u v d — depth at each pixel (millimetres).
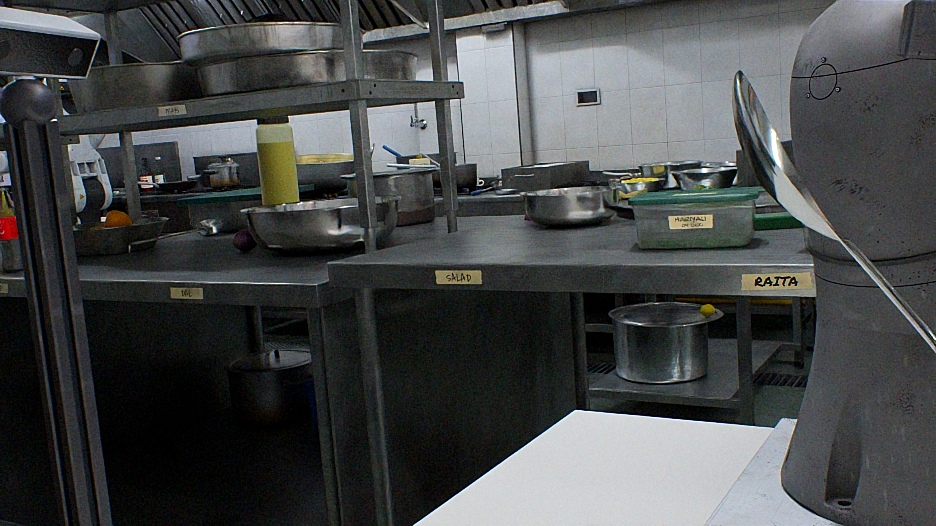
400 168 5364
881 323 741
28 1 2508
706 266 1317
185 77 2376
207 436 2954
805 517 775
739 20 4669
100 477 509
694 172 3188
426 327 2029
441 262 1553
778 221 1648
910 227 708
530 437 2466
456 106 5576
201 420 3140
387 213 2176
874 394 747
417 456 2000
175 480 2571
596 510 862
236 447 2821
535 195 1925
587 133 5177
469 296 2189
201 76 2123
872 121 697
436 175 5299
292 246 2109
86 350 501
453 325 2127
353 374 1806
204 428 3044
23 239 485
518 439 2406
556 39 5184
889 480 732
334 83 1898
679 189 3500
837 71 712
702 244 1473
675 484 909
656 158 4998
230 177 5951
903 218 707
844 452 774
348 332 1792
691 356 3517
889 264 722
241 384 2994
